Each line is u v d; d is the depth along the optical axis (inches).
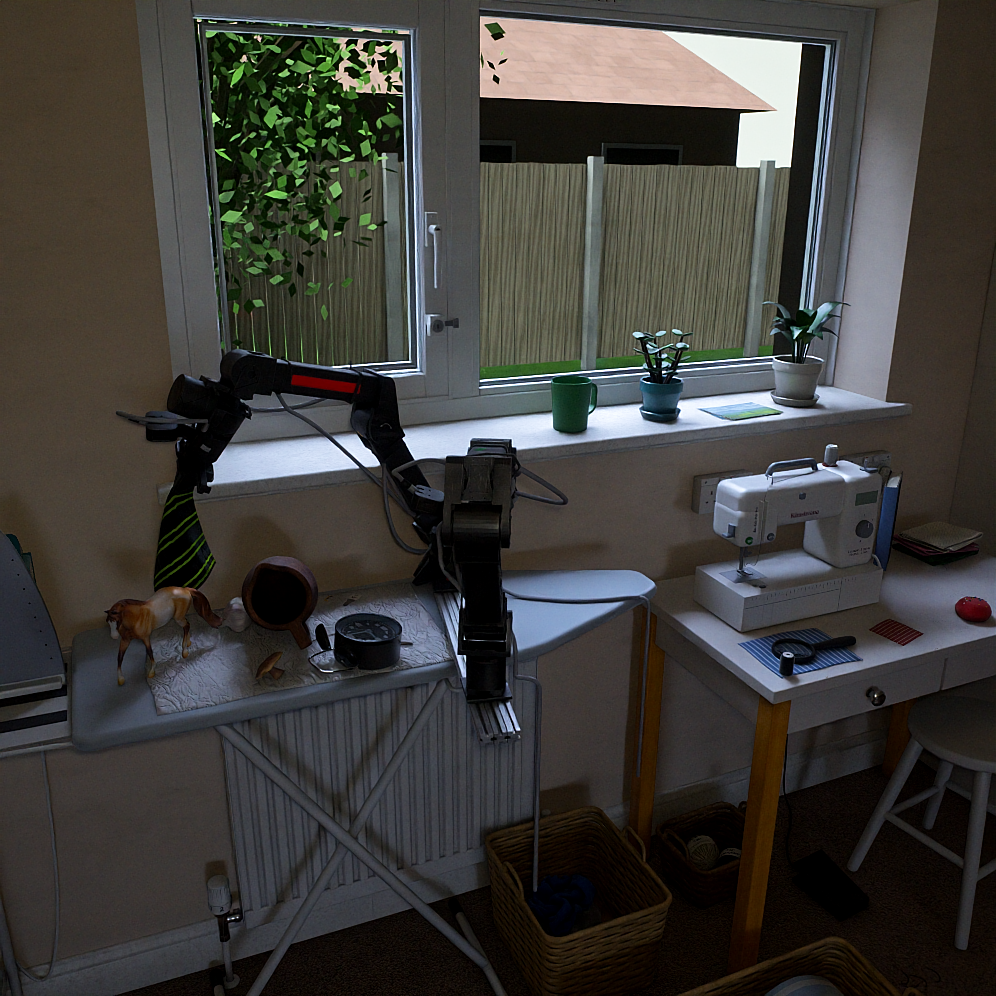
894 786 88.30
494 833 83.56
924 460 97.80
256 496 69.73
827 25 87.30
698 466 86.01
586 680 88.40
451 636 63.65
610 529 84.18
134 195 60.71
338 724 74.52
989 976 79.81
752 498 75.10
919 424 95.90
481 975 80.04
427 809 80.92
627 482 83.37
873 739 107.50
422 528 68.42
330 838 77.53
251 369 57.14
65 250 60.07
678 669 92.70
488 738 52.68
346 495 73.04
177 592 60.28
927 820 97.74
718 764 99.21
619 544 85.09
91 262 60.90
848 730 106.20
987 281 93.70
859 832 97.89
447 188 77.51
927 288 90.72
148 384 64.65
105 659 61.80
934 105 84.40
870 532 80.09
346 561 74.75
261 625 60.28
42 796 70.50
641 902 80.74
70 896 73.92
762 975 73.27
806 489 77.19
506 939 82.53
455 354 82.41
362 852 71.14
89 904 74.80
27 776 69.56
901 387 93.30
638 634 89.24
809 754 104.06
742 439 87.13
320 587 74.53
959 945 82.62
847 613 80.68
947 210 88.76
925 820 97.98
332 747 75.19
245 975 79.72
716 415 86.78
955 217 89.43
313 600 63.77
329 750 75.01
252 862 75.21
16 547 56.41
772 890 89.85
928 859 93.91
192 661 61.61
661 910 75.57
